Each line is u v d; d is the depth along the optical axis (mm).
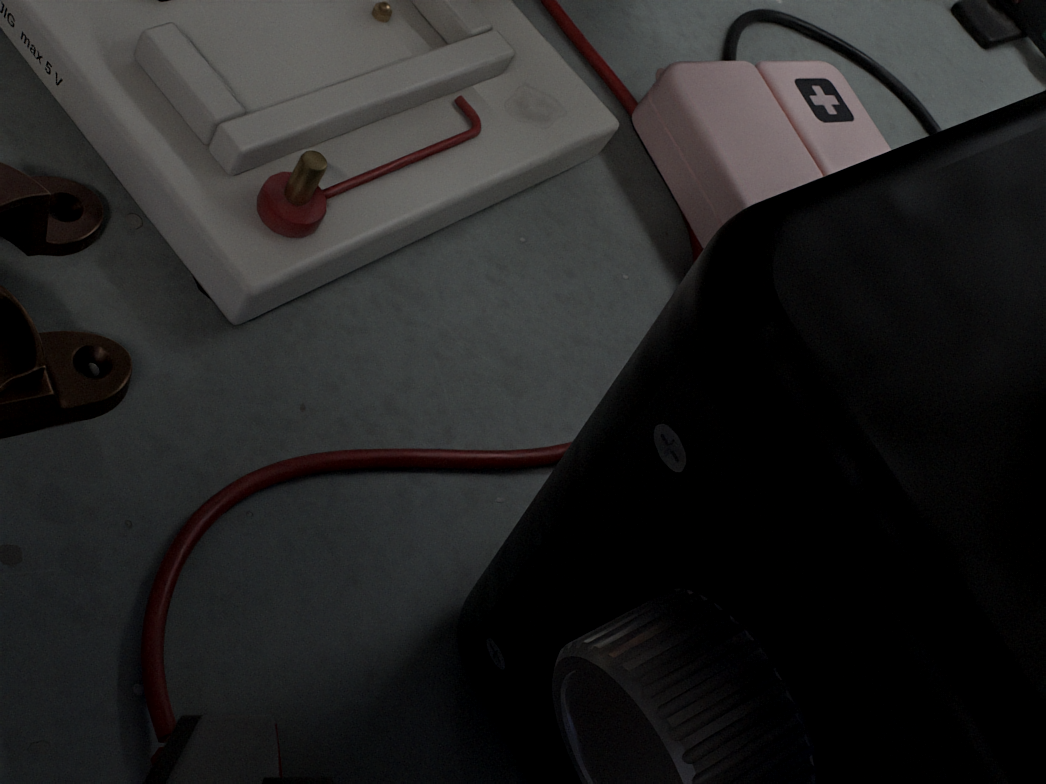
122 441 235
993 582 125
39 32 256
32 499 222
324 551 242
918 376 133
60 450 229
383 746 227
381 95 275
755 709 141
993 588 124
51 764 201
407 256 288
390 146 280
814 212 139
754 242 136
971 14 458
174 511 233
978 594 124
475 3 318
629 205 329
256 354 257
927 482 128
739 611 149
